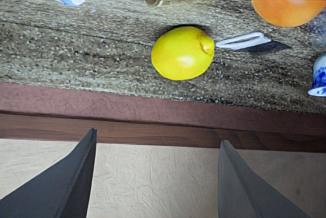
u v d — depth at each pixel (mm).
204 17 615
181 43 617
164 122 760
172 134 758
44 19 620
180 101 782
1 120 623
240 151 836
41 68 640
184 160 771
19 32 631
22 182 632
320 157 940
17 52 626
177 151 767
